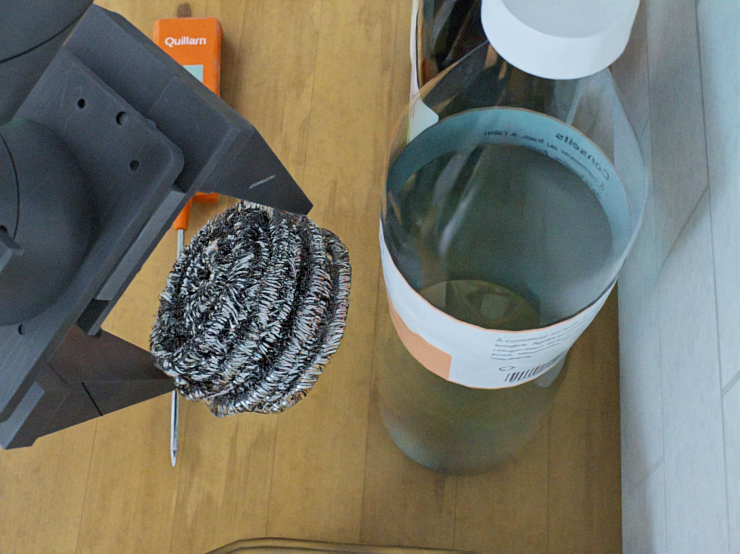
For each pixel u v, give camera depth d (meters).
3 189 0.292
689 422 0.391
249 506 0.489
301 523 0.487
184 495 0.491
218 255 0.410
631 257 0.508
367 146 0.565
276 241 0.405
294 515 0.488
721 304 0.363
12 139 0.304
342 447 0.501
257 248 0.401
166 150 0.319
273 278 0.384
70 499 0.489
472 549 0.483
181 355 0.392
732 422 0.342
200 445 0.500
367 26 0.595
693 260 0.401
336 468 0.497
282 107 0.573
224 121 0.331
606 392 0.513
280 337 0.406
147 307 0.527
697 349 0.388
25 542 0.481
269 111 0.572
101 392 0.391
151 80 0.346
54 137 0.329
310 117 0.571
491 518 0.489
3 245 0.286
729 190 0.362
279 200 0.398
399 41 0.591
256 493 0.492
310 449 0.500
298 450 0.500
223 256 0.406
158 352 0.412
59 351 0.384
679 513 0.396
